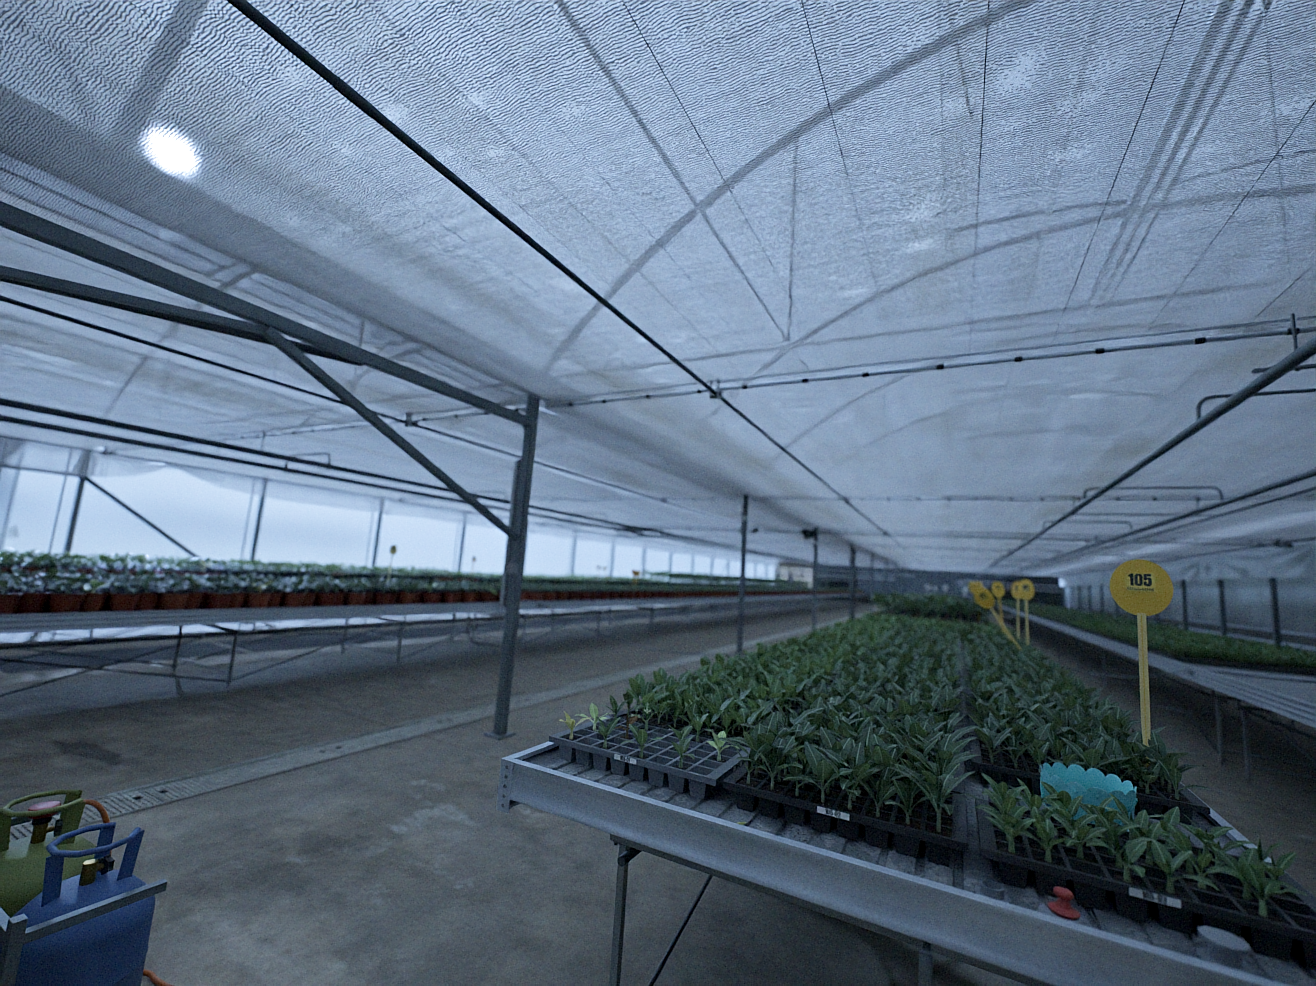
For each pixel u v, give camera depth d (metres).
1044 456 5.564
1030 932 0.943
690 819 1.246
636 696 1.912
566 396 4.697
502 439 6.489
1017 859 1.077
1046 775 1.411
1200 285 2.431
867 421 4.799
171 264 2.873
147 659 6.281
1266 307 2.581
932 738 1.561
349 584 6.318
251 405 5.707
